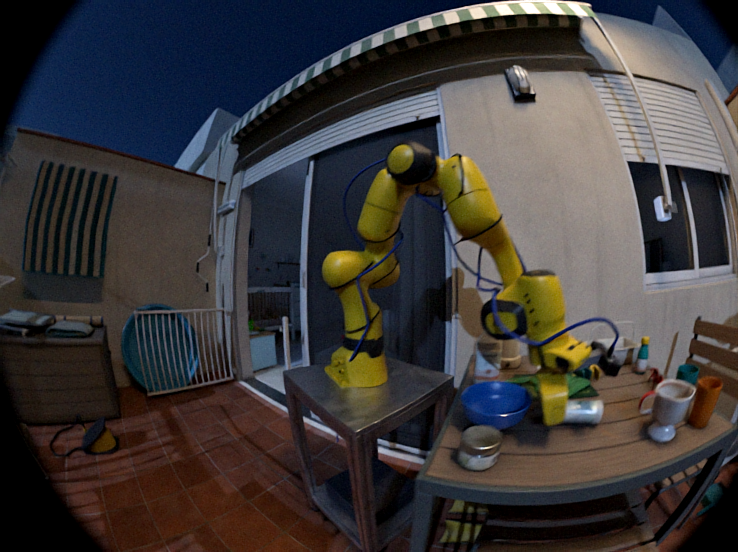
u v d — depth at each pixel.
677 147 0.446
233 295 1.885
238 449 0.871
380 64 1.281
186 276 1.721
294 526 0.458
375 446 0.852
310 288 1.454
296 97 1.553
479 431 0.305
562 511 0.214
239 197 1.940
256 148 1.872
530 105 0.848
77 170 0.473
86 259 0.638
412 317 1.134
